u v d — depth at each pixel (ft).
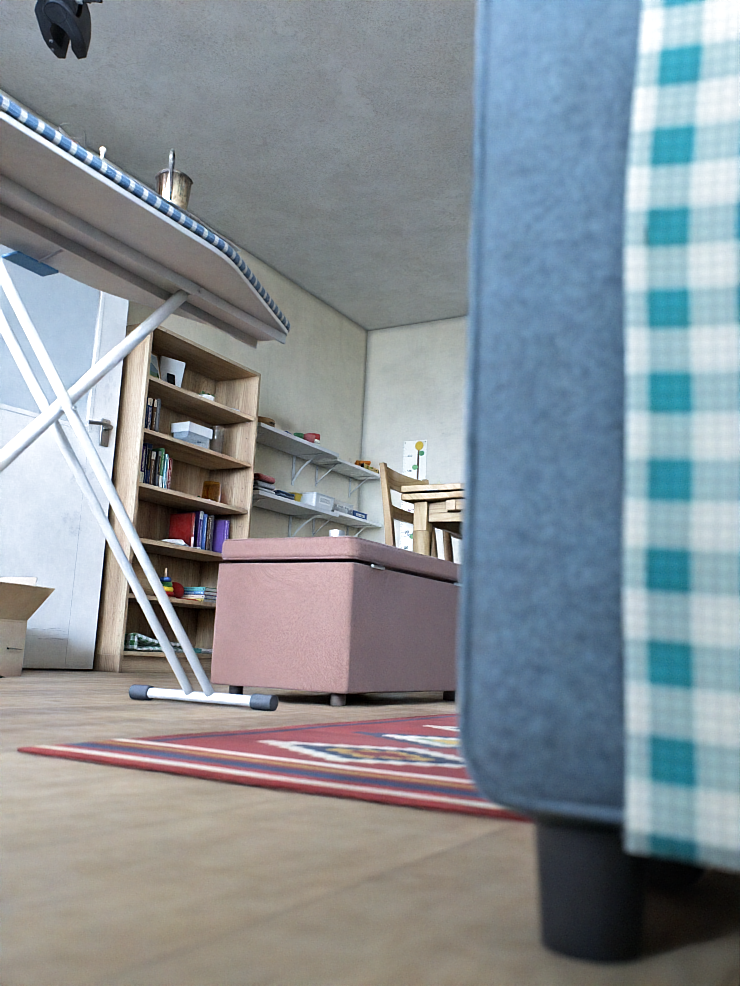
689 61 1.280
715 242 1.227
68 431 12.100
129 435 12.808
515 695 1.289
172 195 5.706
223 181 14.232
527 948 1.294
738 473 1.150
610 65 1.373
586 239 1.342
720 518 1.149
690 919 1.488
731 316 1.197
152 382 13.092
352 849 1.887
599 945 1.248
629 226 1.264
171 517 14.233
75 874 1.584
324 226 15.566
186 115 12.517
